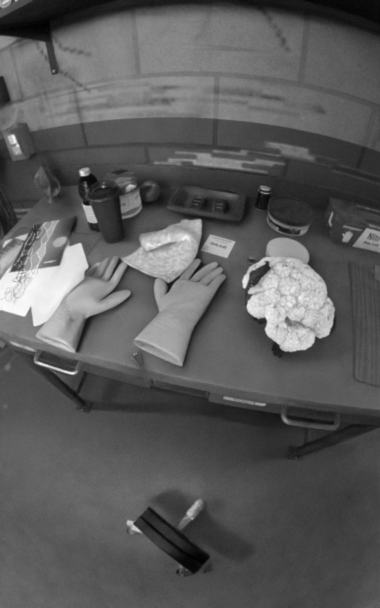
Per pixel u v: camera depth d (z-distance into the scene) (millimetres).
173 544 711
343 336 439
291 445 1092
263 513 928
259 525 898
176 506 972
